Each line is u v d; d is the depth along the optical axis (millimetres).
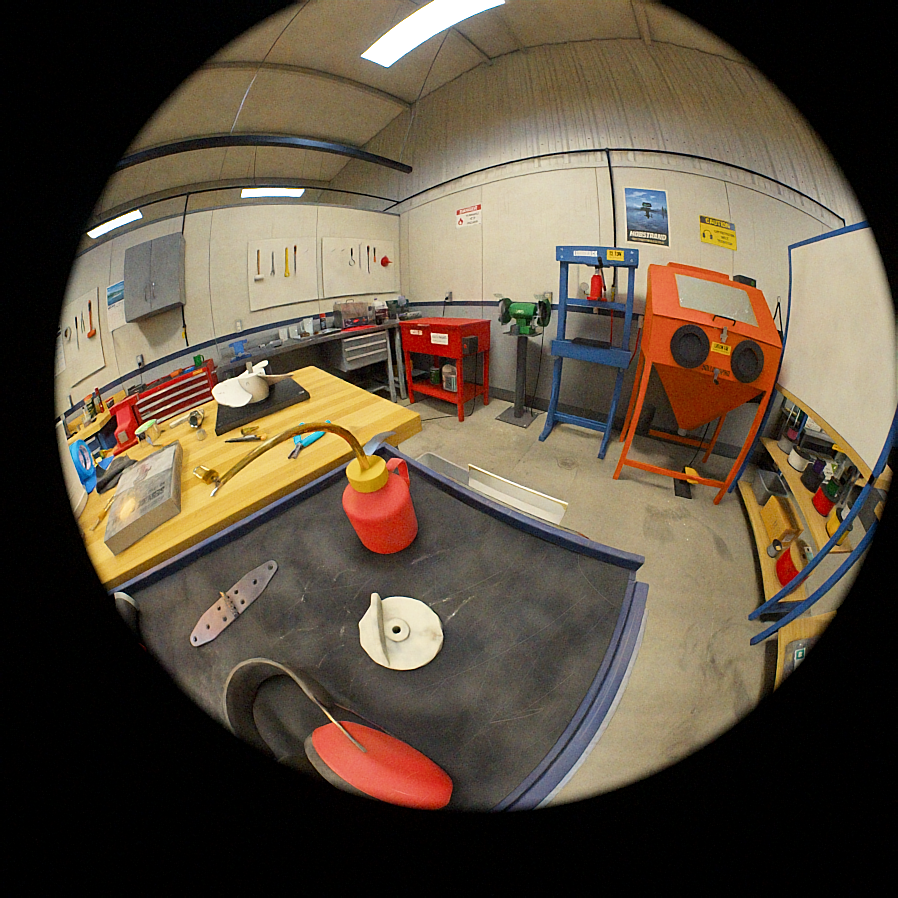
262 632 80
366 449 218
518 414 2290
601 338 1893
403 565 207
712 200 871
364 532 201
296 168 2514
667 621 468
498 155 1747
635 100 745
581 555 213
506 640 131
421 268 2805
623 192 1315
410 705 65
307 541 210
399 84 1364
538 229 1871
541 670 99
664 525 981
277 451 338
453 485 314
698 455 1497
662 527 973
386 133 2335
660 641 394
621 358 1516
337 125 1852
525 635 135
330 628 119
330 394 597
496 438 1995
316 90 928
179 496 155
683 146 777
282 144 665
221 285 1231
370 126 2157
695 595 516
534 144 1499
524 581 192
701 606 445
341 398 572
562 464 1640
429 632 132
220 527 165
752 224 707
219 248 1079
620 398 1938
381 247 2660
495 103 1437
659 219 1241
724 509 908
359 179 2964
